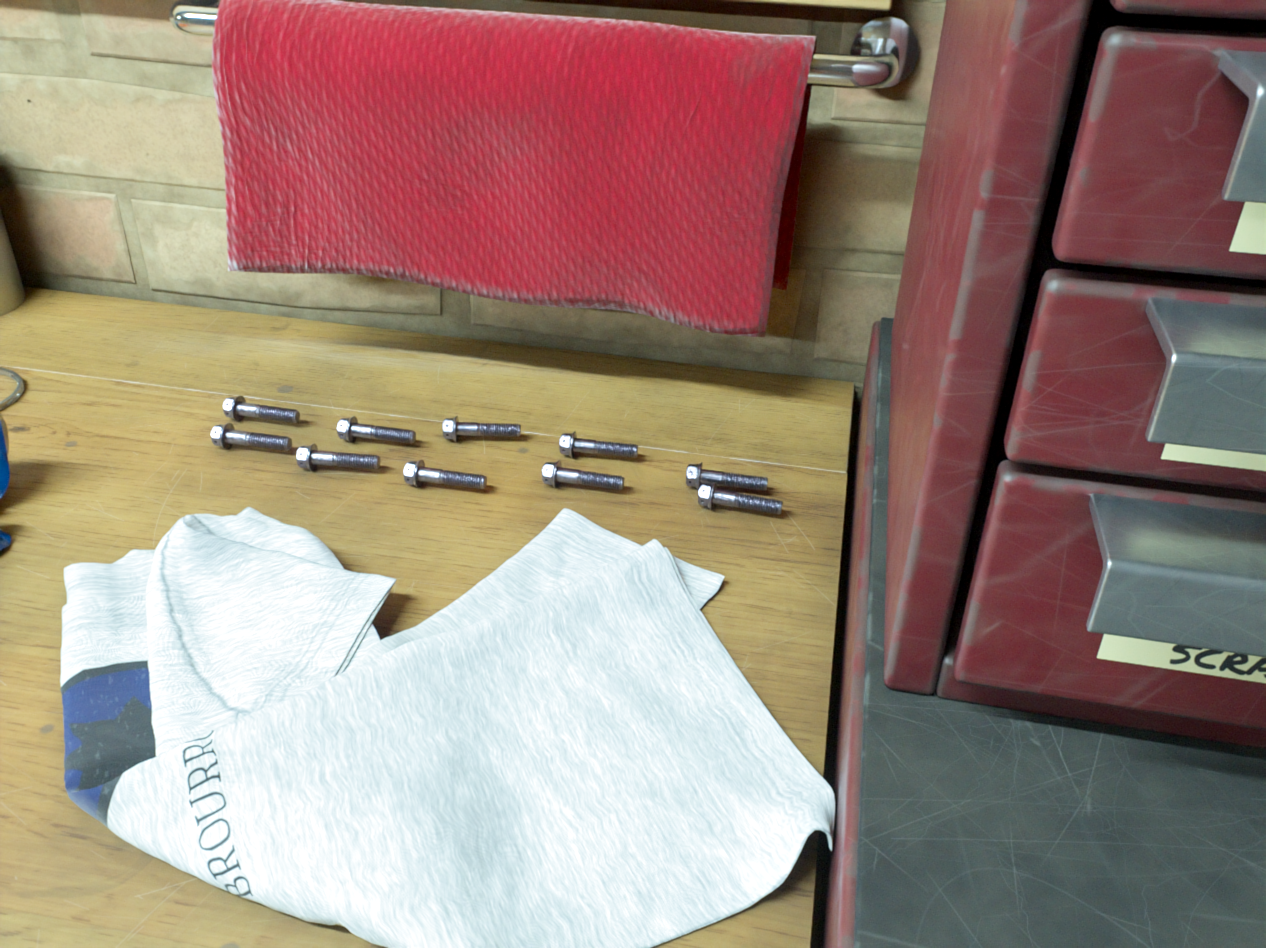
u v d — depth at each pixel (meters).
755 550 0.549
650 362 0.717
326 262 0.644
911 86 0.612
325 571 0.497
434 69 0.576
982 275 0.309
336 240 0.634
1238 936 0.315
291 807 0.381
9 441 0.614
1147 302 0.290
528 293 0.631
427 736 0.417
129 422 0.635
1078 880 0.329
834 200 0.652
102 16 0.681
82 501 0.568
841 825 0.362
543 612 0.482
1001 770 0.363
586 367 0.709
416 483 0.581
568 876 0.383
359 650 0.461
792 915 0.376
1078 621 0.345
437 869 0.368
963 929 0.314
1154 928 0.316
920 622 0.374
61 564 0.524
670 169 0.581
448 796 0.394
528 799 0.409
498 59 0.571
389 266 0.637
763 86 0.555
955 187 0.364
